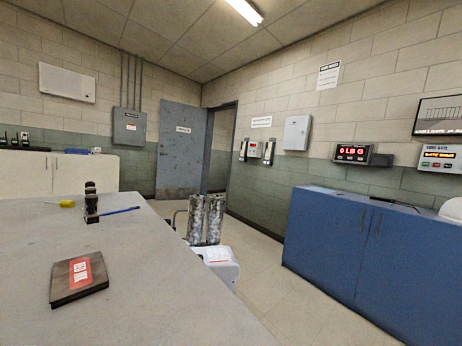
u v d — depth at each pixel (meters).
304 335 1.113
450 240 0.963
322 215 1.484
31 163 2.066
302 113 2.080
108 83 2.766
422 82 1.339
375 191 1.554
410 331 1.081
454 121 1.177
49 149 2.270
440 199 1.269
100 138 2.816
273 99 2.402
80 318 0.239
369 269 1.237
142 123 3.053
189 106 3.475
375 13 1.558
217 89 3.426
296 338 1.088
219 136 4.438
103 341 0.215
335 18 1.741
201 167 3.802
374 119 1.561
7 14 2.036
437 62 1.282
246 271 1.663
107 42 2.634
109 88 2.785
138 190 3.344
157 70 3.210
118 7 1.918
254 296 1.377
